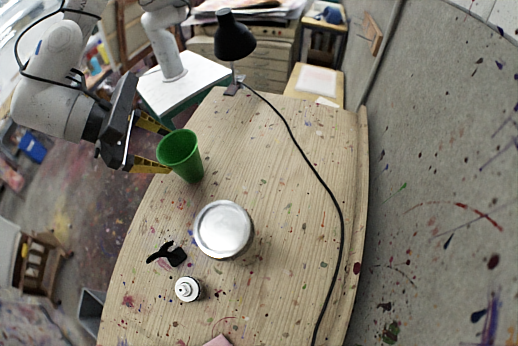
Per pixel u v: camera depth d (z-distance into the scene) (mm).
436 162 188
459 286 101
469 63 115
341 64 1411
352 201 382
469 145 129
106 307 254
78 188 1333
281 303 291
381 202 335
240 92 544
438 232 159
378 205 345
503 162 81
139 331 243
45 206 1204
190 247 335
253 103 519
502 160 82
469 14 87
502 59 63
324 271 318
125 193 1327
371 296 255
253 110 504
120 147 217
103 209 1249
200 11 1180
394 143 326
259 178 406
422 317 129
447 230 144
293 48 1364
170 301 283
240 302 291
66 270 943
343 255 331
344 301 267
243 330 266
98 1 133
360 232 317
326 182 403
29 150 1240
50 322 602
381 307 214
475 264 92
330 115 501
